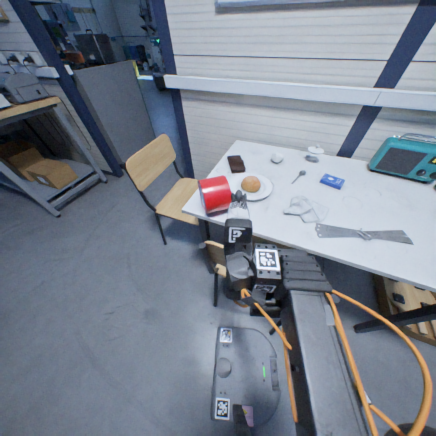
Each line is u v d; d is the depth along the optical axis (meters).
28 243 1.475
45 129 1.971
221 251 0.535
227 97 0.992
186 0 0.771
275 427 0.778
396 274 0.503
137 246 1.436
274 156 0.896
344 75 0.749
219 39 0.824
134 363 0.935
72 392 0.864
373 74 0.715
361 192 0.749
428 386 0.133
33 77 1.273
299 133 0.981
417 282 0.487
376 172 0.847
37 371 0.919
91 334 1.027
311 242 0.581
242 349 0.843
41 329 1.048
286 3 0.662
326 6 0.640
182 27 0.845
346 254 0.549
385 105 0.739
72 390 0.869
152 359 0.945
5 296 1.183
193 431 0.774
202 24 0.809
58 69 1.326
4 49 1.370
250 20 0.740
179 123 1.237
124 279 1.249
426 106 0.695
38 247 1.446
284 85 0.822
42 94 1.342
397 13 0.594
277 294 0.235
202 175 1.526
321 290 0.204
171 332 1.027
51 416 0.811
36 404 0.838
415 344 0.970
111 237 1.503
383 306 1.068
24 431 0.782
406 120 0.775
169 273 1.274
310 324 0.185
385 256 0.542
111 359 0.948
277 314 0.254
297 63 0.779
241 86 0.893
